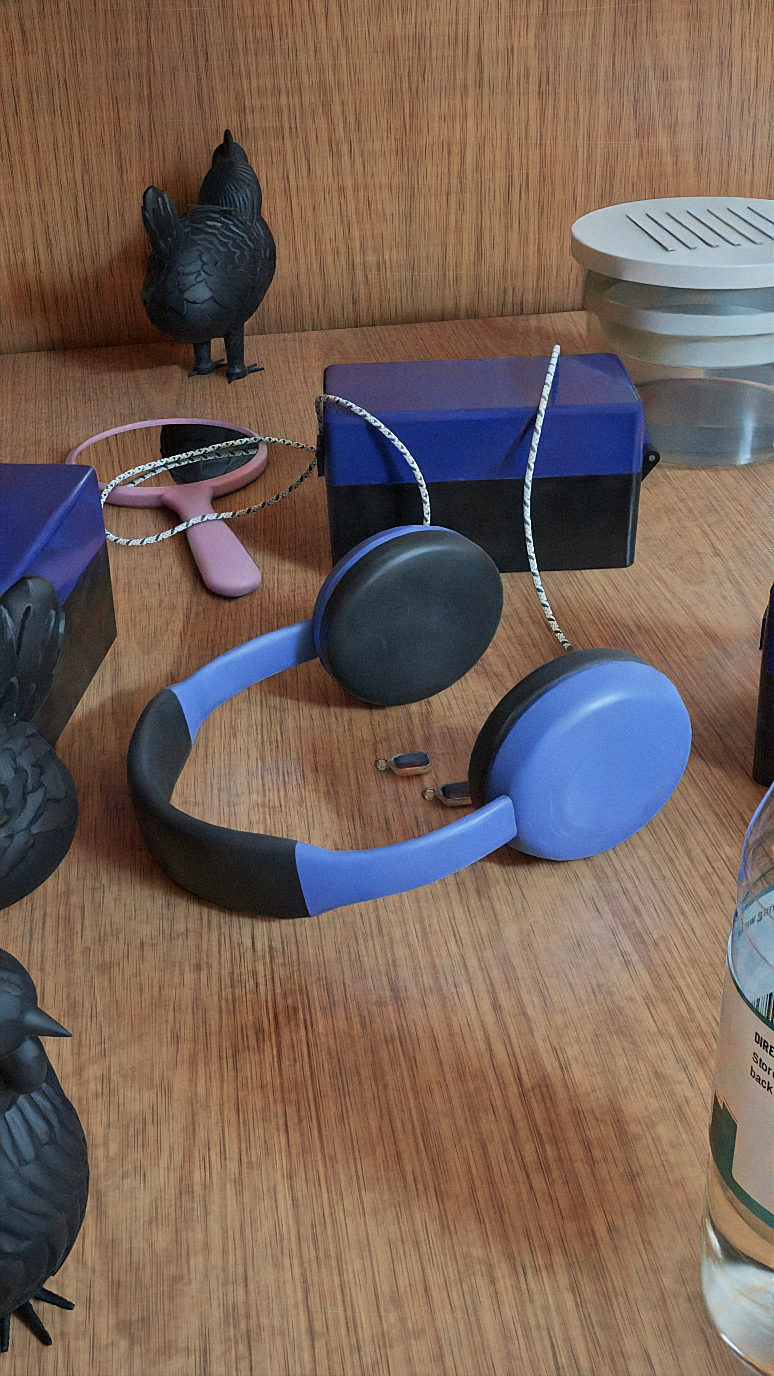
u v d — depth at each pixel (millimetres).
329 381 730
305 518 797
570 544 723
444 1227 398
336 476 701
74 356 1048
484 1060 450
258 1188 411
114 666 665
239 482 825
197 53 984
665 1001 469
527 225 1072
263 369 1008
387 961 490
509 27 1004
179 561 756
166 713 565
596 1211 400
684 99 1044
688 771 579
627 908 509
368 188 1043
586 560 728
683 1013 464
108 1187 413
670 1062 447
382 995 476
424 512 696
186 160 1017
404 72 1009
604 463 701
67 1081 448
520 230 1073
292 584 729
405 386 719
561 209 1070
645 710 504
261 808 567
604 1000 470
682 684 636
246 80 997
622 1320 372
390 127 1025
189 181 1024
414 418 688
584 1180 409
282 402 953
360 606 590
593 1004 469
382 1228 398
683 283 770
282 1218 402
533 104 1031
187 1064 452
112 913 516
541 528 718
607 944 493
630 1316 372
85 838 554
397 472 701
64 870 538
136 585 734
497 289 1092
